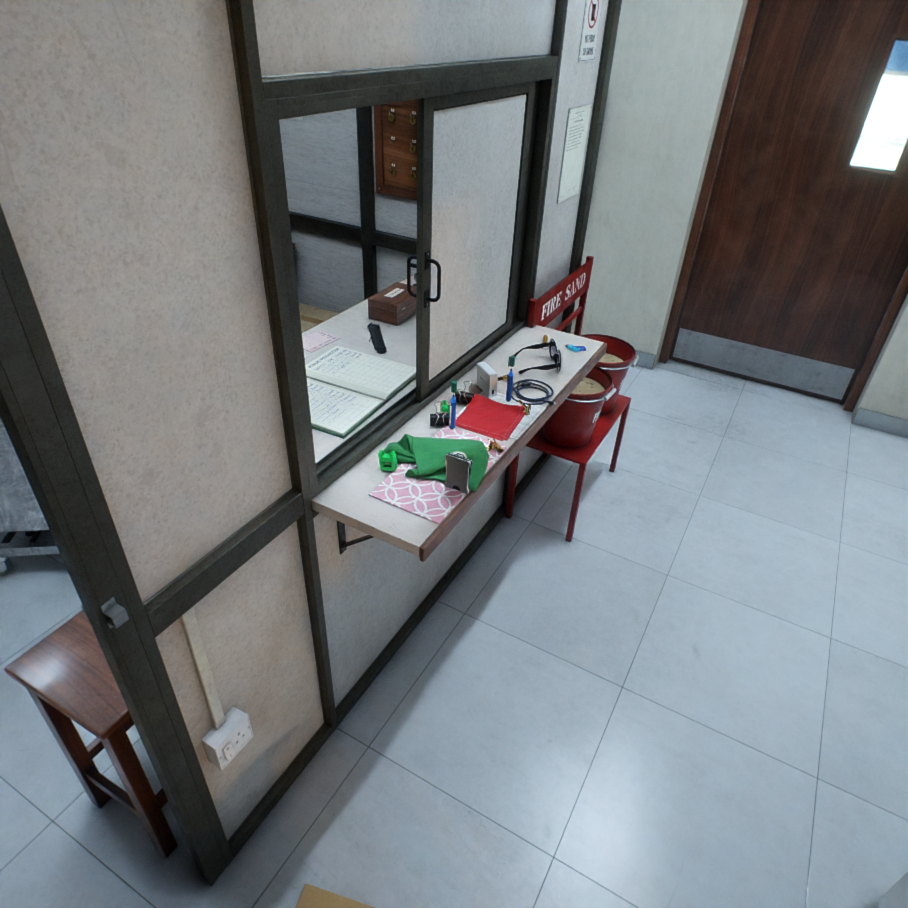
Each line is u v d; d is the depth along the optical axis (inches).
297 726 70.30
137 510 41.38
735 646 89.74
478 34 58.61
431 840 67.21
